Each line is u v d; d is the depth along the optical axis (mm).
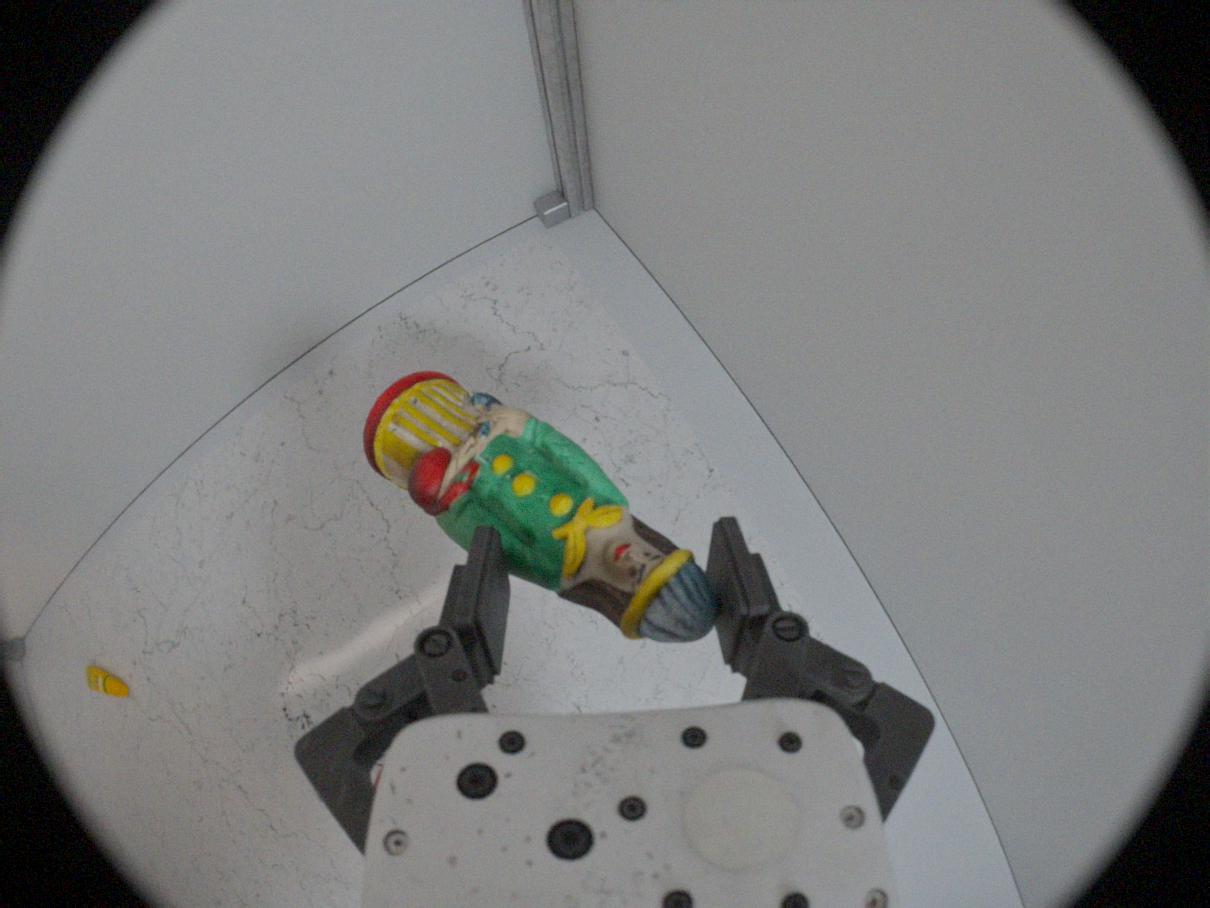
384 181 357
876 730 95
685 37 206
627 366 449
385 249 427
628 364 449
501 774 76
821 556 395
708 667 375
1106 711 145
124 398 330
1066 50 59
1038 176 100
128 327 282
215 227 282
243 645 389
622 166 383
